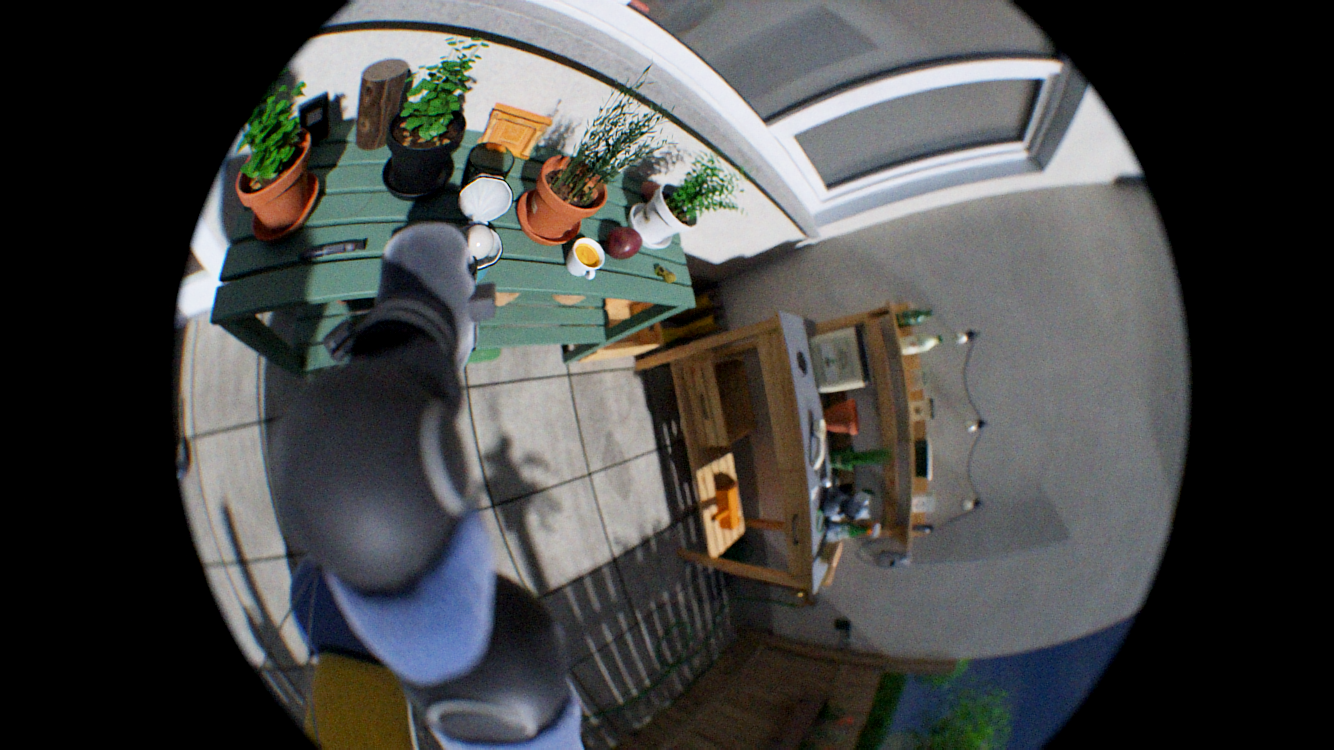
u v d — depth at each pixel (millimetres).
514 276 398
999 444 755
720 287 1673
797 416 944
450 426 72
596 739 764
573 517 1109
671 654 1310
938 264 873
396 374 59
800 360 1025
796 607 1540
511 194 294
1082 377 393
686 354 1262
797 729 700
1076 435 422
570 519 1097
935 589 927
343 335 96
